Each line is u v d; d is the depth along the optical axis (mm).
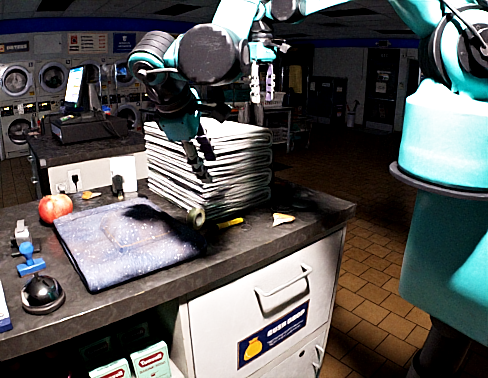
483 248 354
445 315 446
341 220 985
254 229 842
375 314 2027
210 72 410
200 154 814
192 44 405
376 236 3109
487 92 316
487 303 356
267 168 974
